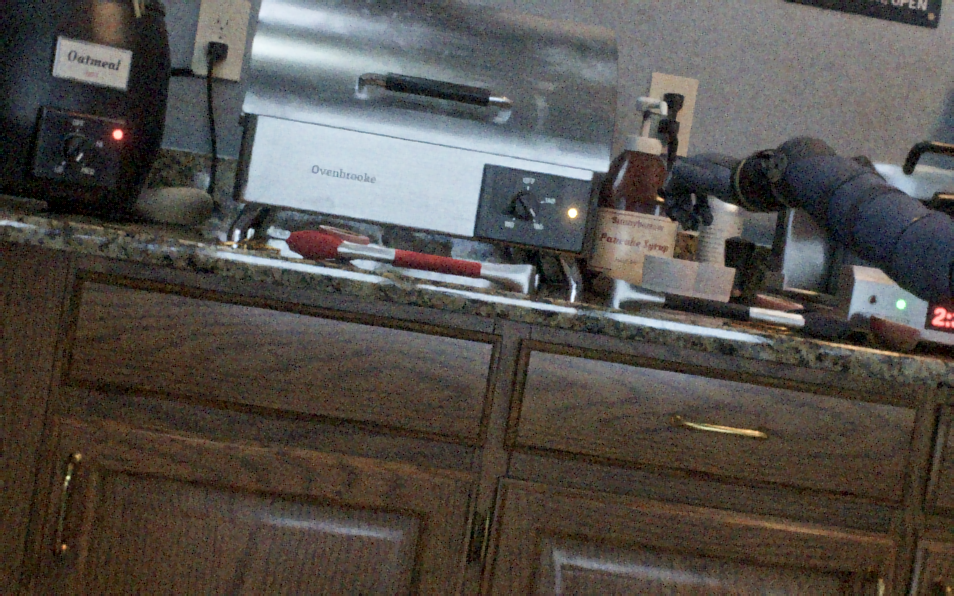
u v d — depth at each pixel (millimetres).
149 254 1613
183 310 1639
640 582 1704
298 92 1825
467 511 1684
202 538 1655
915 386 1742
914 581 1740
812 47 2330
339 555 1670
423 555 1679
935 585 1732
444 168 1849
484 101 1800
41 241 1601
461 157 1851
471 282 1748
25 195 1767
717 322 1745
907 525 1750
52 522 1638
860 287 1809
